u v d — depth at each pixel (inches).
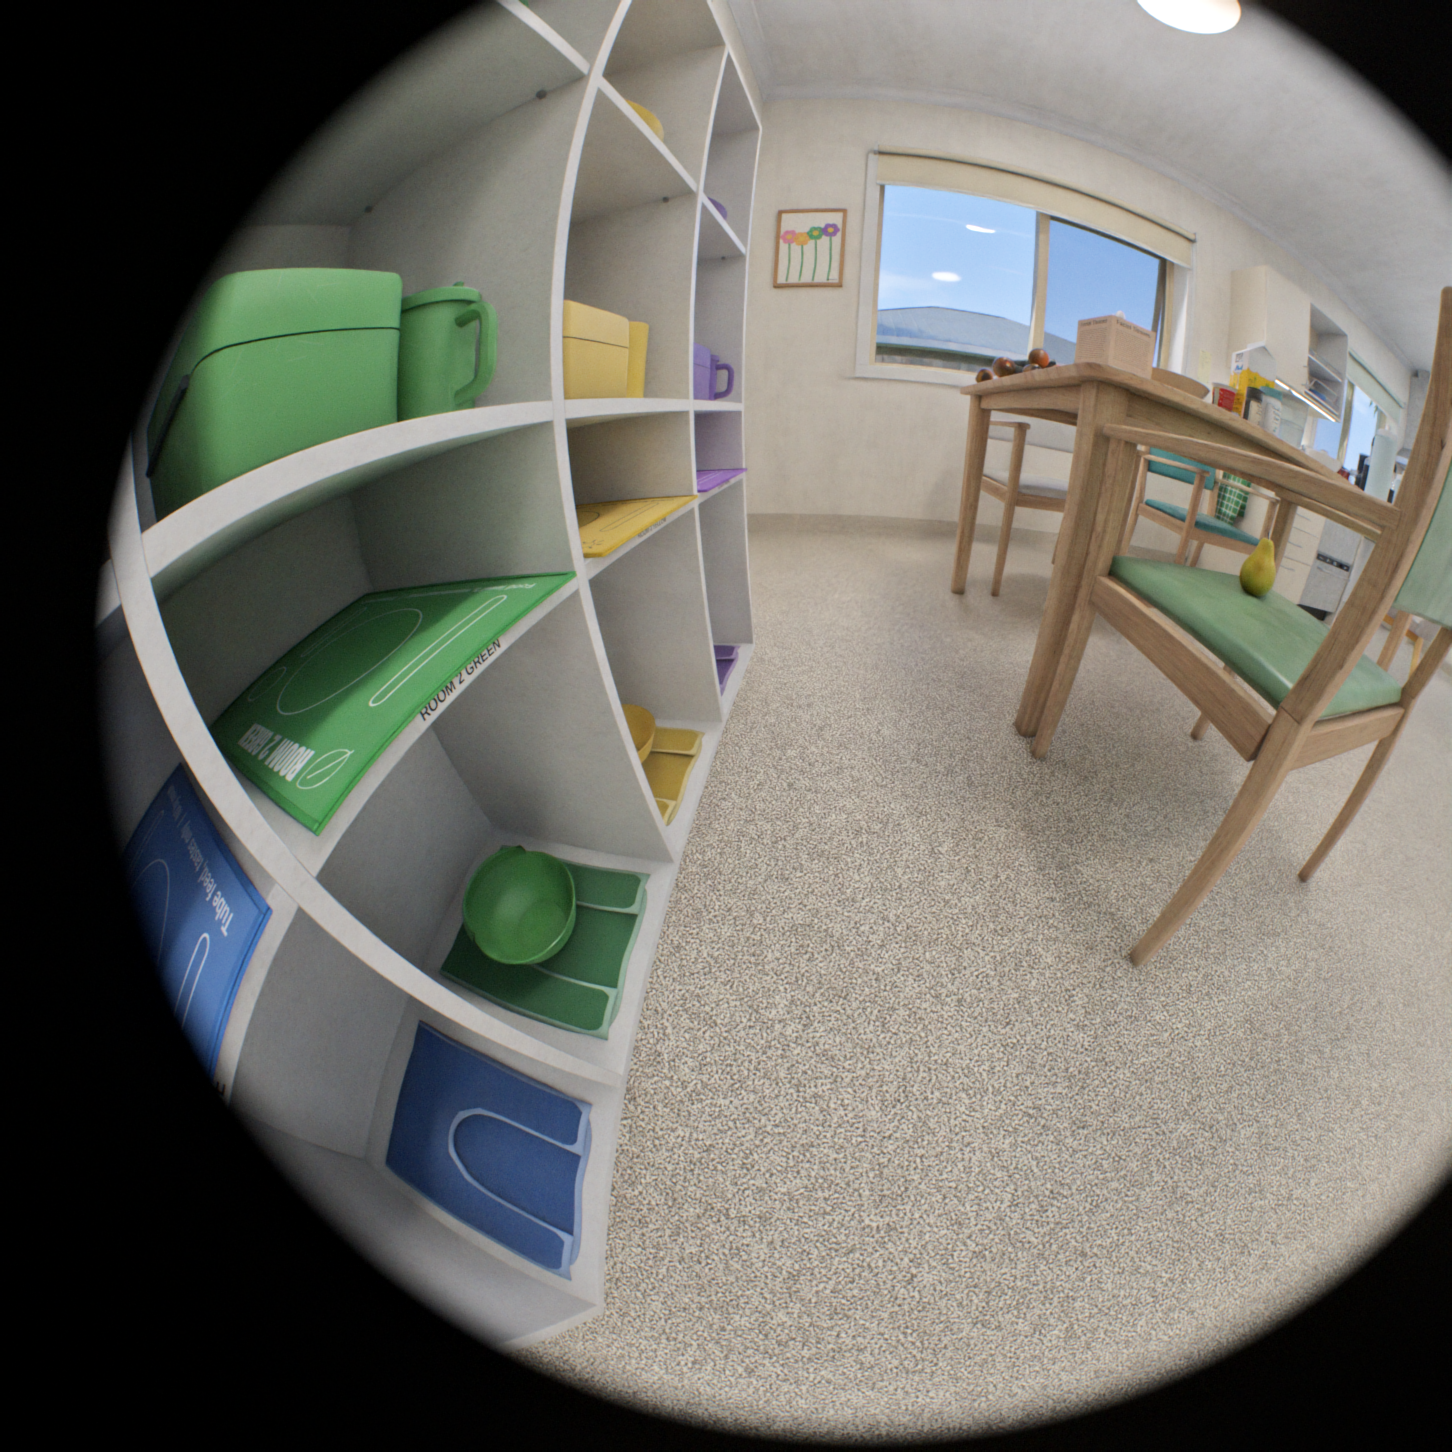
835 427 78.88
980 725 38.31
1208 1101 10.63
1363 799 16.92
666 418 19.75
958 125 39.70
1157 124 24.57
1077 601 27.95
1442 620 8.64
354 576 10.02
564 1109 8.58
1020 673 46.16
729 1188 9.21
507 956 12.36
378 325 2.98
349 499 8.85
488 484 10.06
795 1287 4.95
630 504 20.34
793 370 72.14
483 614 8.95
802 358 70.88
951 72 26.54
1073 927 21.81
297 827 2.63
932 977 19.64
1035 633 54.80
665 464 21.15
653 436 20.22
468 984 11.53
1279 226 34.94
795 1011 17.67
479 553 11.28
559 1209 4.56
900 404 76.56
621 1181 8.11
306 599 7.37
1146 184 41.98
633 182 9.99
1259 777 12.96
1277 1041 11.91
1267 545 20.13
